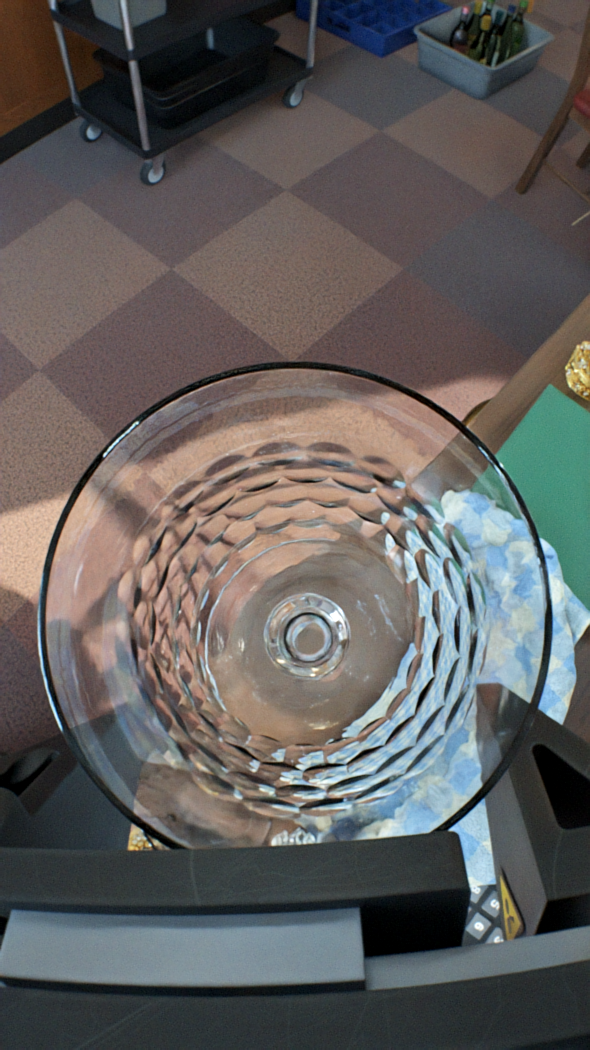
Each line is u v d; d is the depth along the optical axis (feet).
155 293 5.992
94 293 5.962
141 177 6.364
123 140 6.128
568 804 0.345
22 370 5.598
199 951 0.197
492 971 0.197
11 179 6.564
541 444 2.100
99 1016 0.171
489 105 7.535
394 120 7.242
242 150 6.857
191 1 5.449
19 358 5.646
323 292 6.099
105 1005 0.174
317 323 5.953
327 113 7.217
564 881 0.273
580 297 6.320
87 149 6.786
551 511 2.011
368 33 7.619
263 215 6.458
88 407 5.488
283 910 0.207
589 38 4.933
